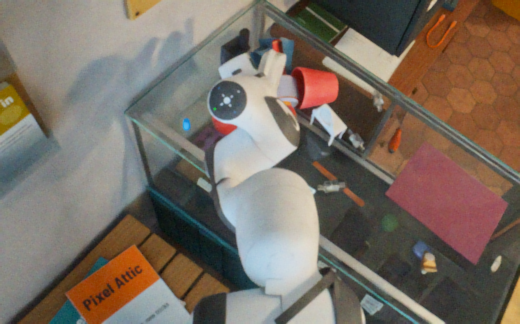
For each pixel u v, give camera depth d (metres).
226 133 1.220
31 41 0.814
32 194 1.064
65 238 1.310
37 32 0.815
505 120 2.753
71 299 1.341
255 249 0.617
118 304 1.371
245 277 1.704
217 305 0.594
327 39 1.723
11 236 1.086
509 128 2.728
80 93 1.017
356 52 1.743
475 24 3.075
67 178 1.154
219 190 0.819
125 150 1.334
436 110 2.642
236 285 1.909
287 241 0.622
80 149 1.135
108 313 1.352
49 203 1.145
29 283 1.278
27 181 1.022
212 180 0.865
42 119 0.954
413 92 1.860
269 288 0.619
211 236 1.582
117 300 1.375
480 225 1.302
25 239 1.141
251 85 0.904
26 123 0.870
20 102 0.834
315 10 1.775
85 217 1.345
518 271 1.298
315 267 0.656
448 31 1.931
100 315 1.343
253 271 0.620
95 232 1.455
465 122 2.658
